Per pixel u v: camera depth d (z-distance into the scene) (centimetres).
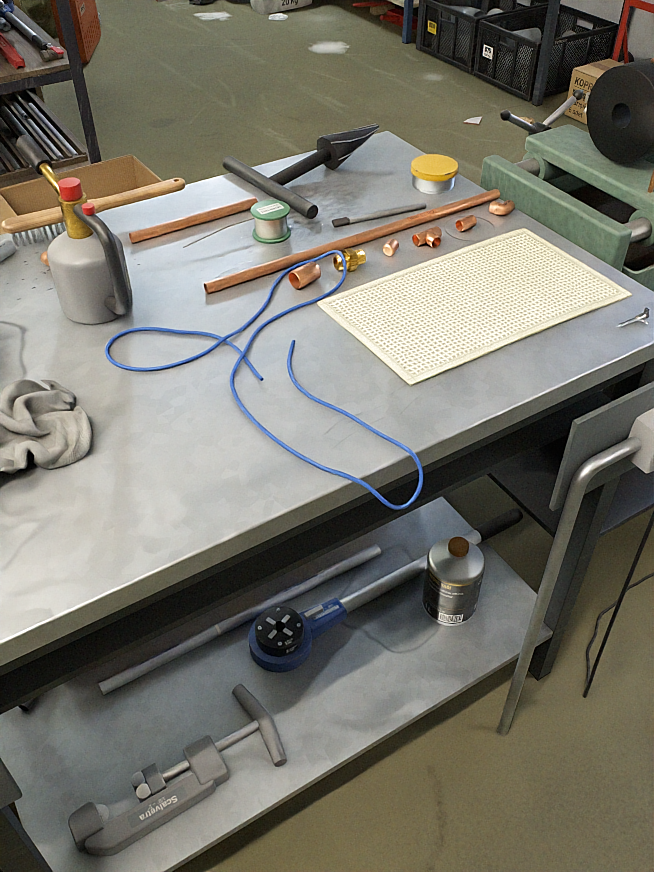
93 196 271.2
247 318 100.1
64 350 95.6
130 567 72.1
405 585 152.7
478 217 118.4
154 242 113.8
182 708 134.7
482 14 407.3
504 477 166.9
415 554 158.1
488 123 352.4
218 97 376.6
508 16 382.2
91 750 129.5
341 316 99.8
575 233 119.6
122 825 117.9
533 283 104.6
